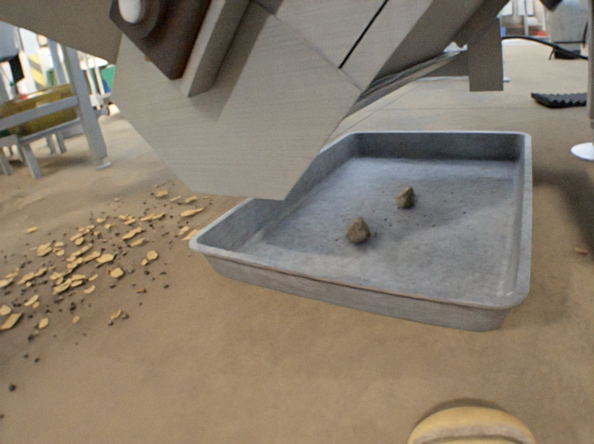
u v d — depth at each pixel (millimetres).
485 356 255
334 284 317
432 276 356
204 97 253
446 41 442
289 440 217
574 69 1593
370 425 220
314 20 194
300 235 477
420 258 388
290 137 232
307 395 250
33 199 894
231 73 233
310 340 304
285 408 241
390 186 579
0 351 314
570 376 220
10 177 1340
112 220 636
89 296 406
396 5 171
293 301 357
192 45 208
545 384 219
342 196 572
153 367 290
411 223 461
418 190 549
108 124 2468
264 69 220
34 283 443
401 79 321
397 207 508
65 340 330
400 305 295
